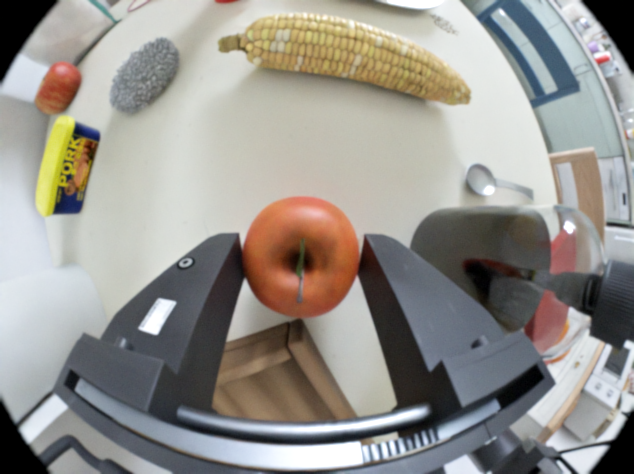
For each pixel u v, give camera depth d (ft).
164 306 0.170
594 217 0.602
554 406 0.901
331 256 0.282
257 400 0.466
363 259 0.335
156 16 0.303
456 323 0.172
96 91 0.325
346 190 0.453
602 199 0.479
